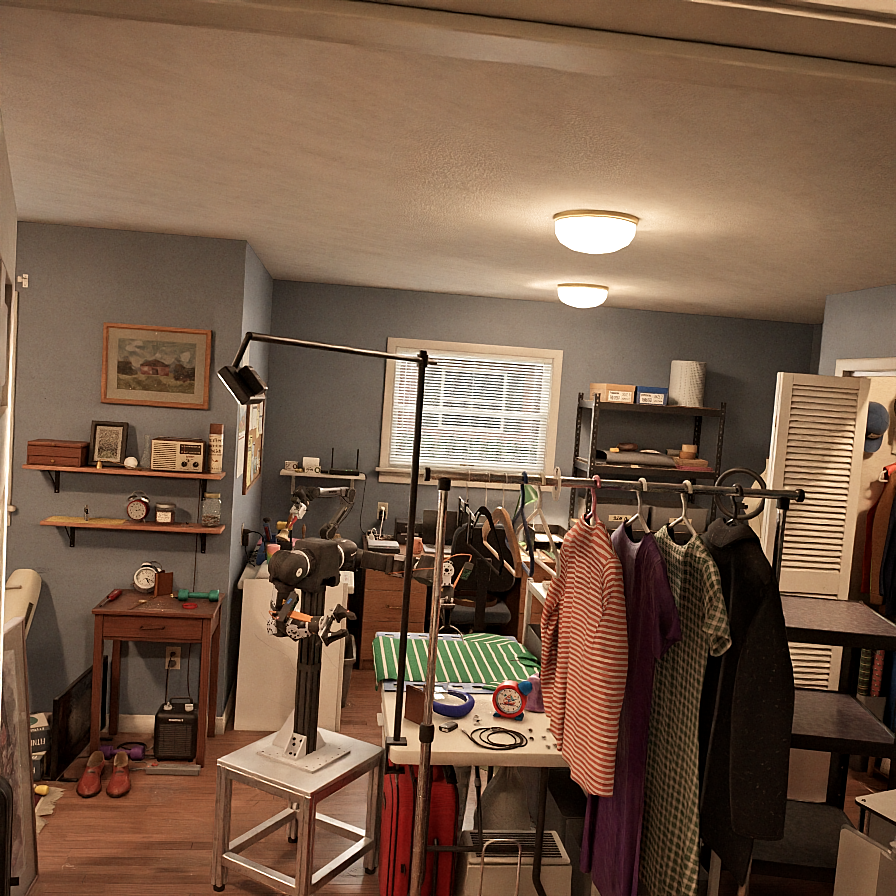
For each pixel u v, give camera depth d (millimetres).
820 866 3134
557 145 2231
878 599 4464
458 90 1867
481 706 2980
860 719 3308
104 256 4155
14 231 1223
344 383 5988
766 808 2103
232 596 4561
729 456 6347
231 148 2490
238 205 3344
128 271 4173
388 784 2893
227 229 3935
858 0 475
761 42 520
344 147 2395
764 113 1873
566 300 5069
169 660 4258
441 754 2590
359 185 2854
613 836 2327
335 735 3310
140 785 3795
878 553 4470
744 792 2109
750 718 2084
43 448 4022
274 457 5974
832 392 4403
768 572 2118
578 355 6159
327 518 6049
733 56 527
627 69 549
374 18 502
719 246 3495
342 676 4540
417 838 2286
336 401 5992
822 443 4418
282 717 4486
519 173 2548
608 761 2053
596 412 6207
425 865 2684
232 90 1971
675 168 2370
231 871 3191
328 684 4524
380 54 1692
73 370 4181
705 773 2309
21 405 4166
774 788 2097
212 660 4313
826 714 3338
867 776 4421
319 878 2943
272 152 2503
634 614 2236
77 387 4189
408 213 3270
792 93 600
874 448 4635
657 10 487
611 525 5858
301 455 5994
